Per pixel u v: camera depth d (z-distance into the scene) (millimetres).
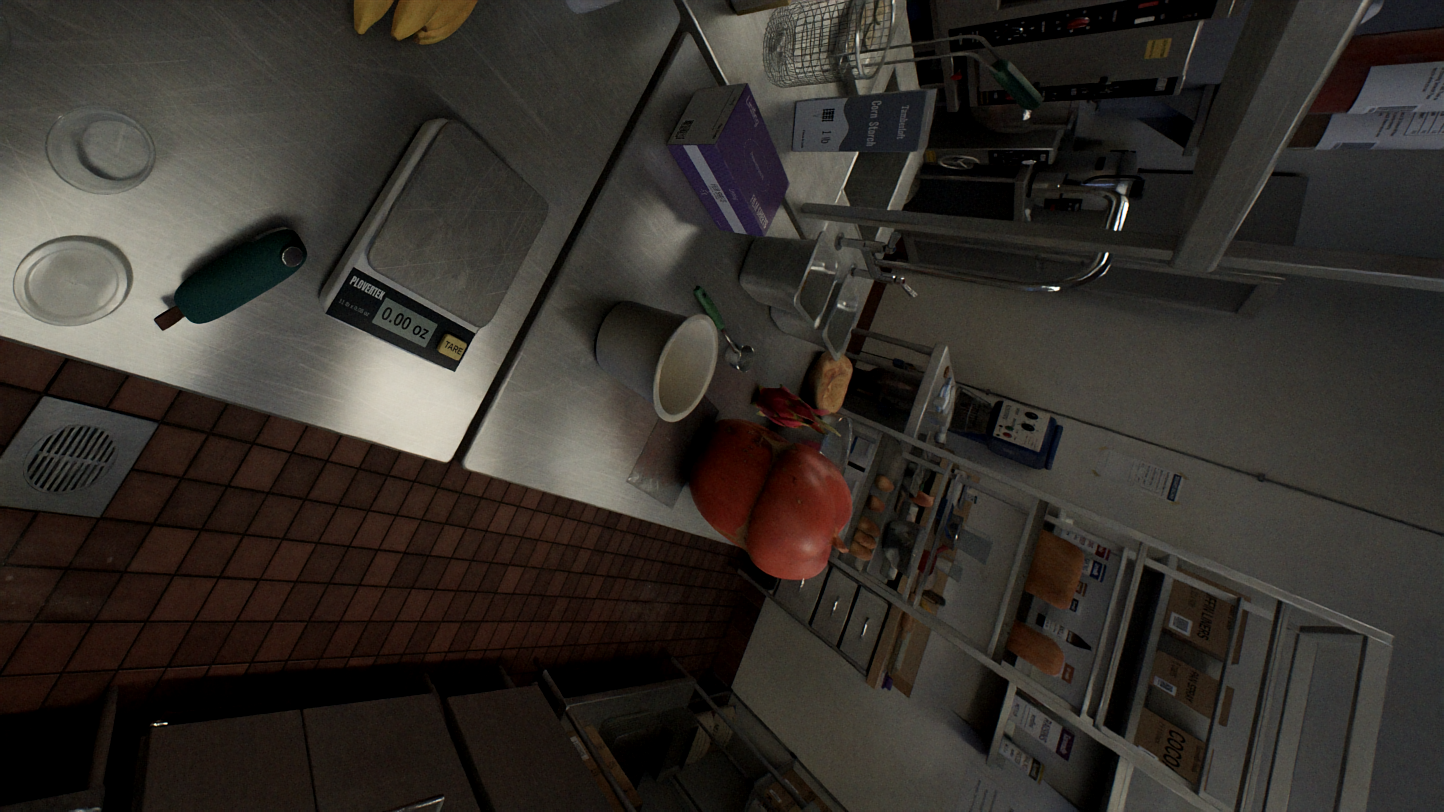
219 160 321
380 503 1570
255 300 351
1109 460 2867
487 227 402
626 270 614
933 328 3778
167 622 1239
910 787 2802
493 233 407
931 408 2158
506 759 1566
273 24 326
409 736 1457
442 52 405
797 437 937
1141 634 2523
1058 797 2465
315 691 1550
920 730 2876
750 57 701
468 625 1935
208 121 314
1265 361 2658
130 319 308
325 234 373
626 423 678
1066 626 2695
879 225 807
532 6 452
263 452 1308
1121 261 2711
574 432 609
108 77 280
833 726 3130
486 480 1847
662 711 2649
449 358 421
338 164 369
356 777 1262
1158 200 2723
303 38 339
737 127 576
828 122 777
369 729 1407
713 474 745
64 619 1101
